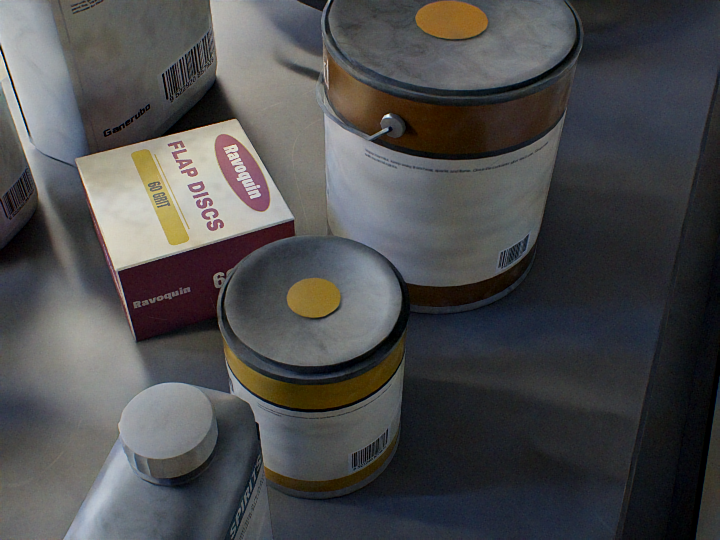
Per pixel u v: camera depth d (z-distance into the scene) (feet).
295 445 1.663
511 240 2.038
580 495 1.811
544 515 1.779
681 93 2.783
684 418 2.732
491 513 1.780
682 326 2.986
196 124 2.644
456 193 1.866
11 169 2.199
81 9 2.127
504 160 1.829
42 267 2.232
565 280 2.225
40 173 2.480
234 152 2.167
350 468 1.743
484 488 1.819
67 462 1.849
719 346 2.507
